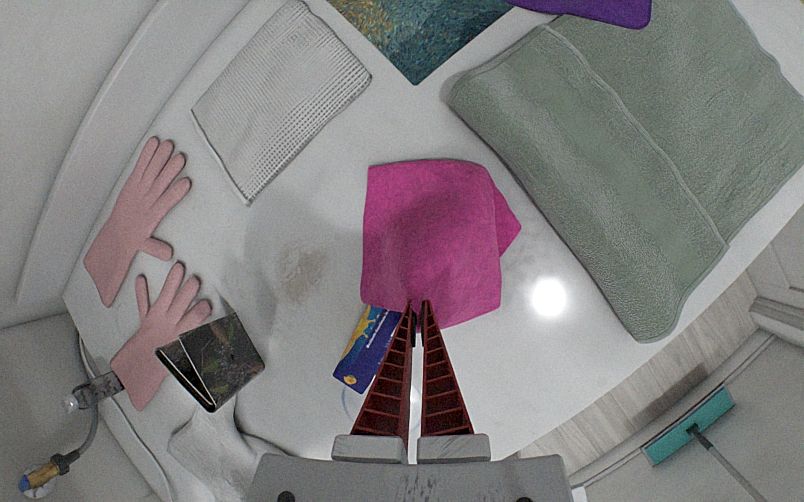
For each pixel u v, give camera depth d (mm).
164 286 372
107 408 457
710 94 235
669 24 236
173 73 339
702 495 668
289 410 359
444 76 296
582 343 286
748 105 222
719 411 826
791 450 548
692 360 1023
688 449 839
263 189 340
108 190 396
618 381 280
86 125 293
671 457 869
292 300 344
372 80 310
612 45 249
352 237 325
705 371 1011
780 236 707
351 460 109
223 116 340
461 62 291
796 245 656
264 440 371
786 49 211
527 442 303
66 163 306
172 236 377
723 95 231
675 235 245
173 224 375
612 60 253
